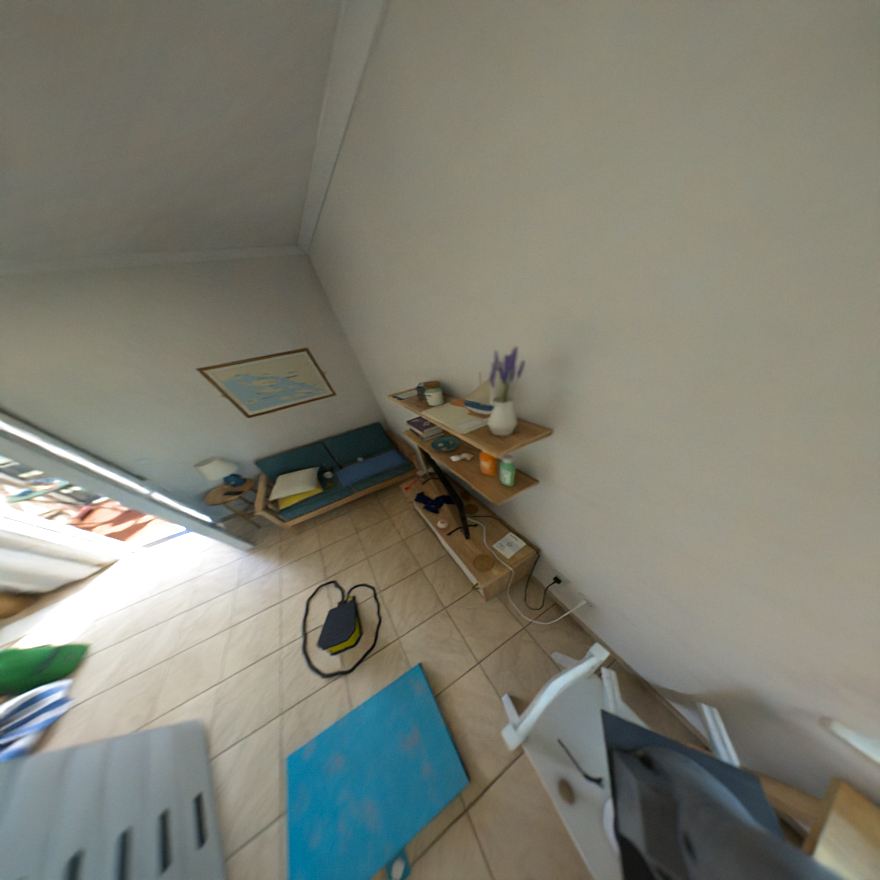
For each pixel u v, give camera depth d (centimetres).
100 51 41.9
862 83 17.4
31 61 41.7
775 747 61.3
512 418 58.8
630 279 33.7
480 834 80.1
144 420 166.2
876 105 17.4
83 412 149.7
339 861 78.0
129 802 78.6
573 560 93.3
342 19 42.7
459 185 46.3
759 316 26.6
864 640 34.9
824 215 20.9
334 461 238.1
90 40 40.3
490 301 55.8
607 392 45.3
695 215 26.3
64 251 107.2
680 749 52.6
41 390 136.4
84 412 149.9
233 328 159.2
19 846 60.6
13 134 53.3
